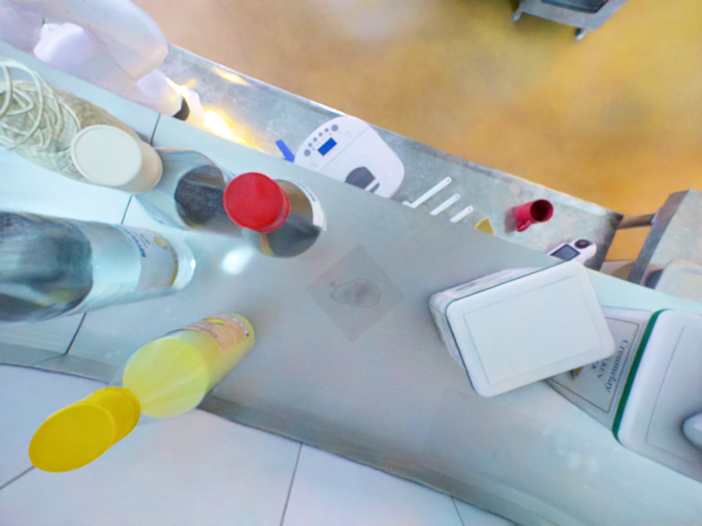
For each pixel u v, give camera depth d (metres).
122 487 0.317
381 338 0.498
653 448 0.359
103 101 0.483
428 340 0.500
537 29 2.177
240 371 0.494
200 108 1.234
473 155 2.182
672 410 0.358
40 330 0.486
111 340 0.489
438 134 2.173
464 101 2.174
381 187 0.964
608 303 0.506
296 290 0.494
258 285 0.492
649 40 2.194
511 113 2.183
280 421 0.487
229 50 2.131
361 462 0.461
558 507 0.509
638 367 0.365
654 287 1.120
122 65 0.888
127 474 0.330
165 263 0.407
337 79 2.151
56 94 0.395
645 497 0.511
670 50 2.198
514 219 1.288
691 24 2.197
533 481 0.508
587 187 2.204
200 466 0.361
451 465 0.505
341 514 0.364
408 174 1.274
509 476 0.507
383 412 0.501
